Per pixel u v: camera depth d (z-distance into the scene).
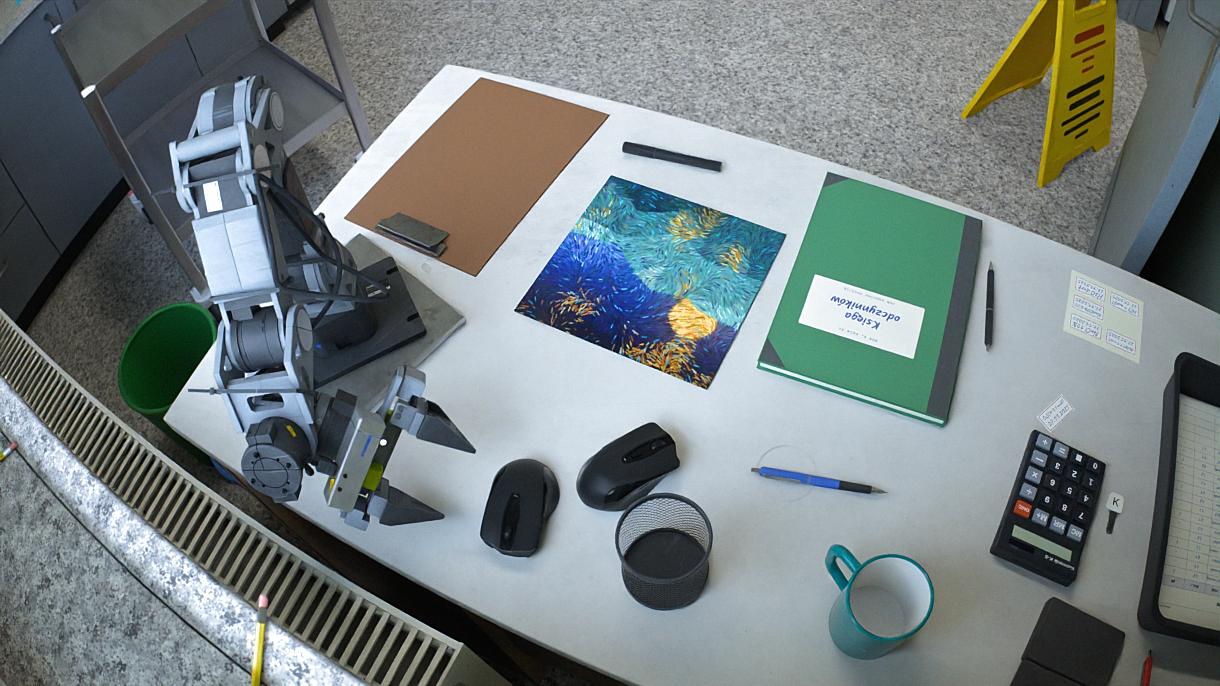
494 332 0.910
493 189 1.034
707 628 0.710
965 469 0.783
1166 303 0.887
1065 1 1.668
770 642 0.698
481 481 0.806
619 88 2.311
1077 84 1.881
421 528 0.778
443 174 1.056
